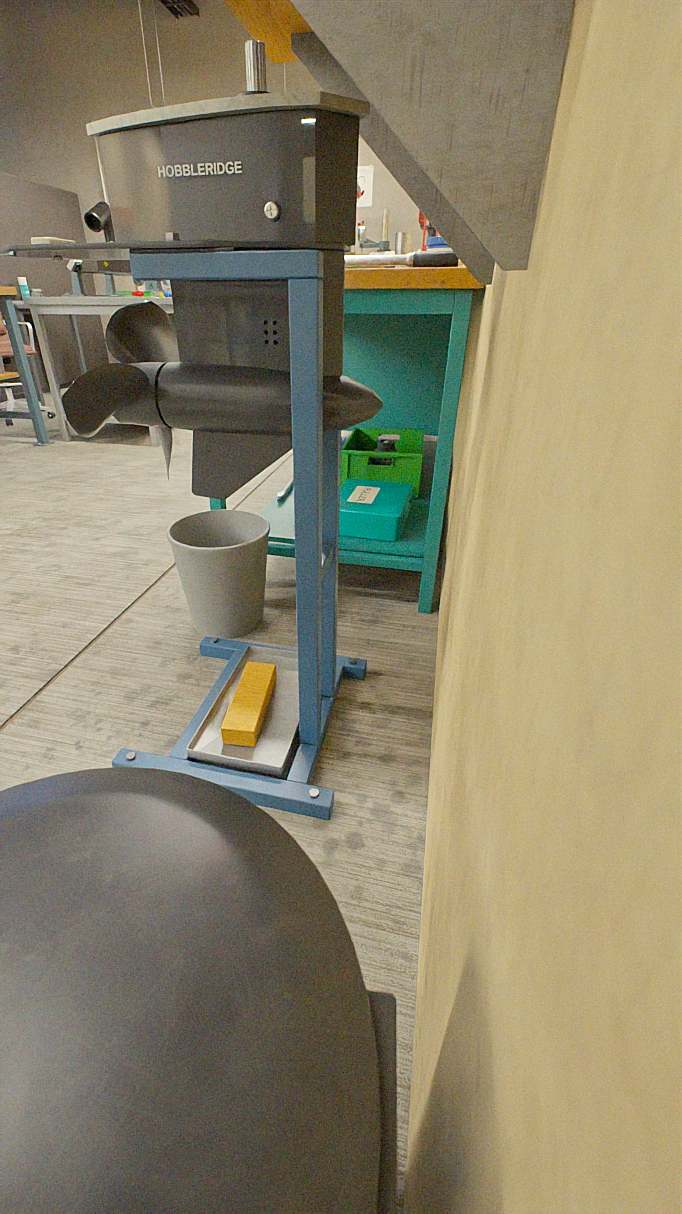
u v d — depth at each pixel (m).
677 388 0.129
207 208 0.668
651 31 0.185
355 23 0.388
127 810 0.290
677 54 0.157
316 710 0.997
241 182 0.640
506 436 0.457
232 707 1.076
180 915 0.238
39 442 3.357
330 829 0.927
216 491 0.909
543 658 0.231
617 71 0.225
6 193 4.458
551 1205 0.147
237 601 1.380
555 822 0.186
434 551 1.456
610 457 0.174
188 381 0.781
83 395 0.723
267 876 0.260
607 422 0.181
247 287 0.721
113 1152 0.171
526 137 0.397
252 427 0.797
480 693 0.425
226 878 0.256
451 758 0.608
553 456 0.260
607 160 0.224
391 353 2.106
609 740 0.146
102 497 2.475
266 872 0.262
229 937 0.231
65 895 0.243
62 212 5.098
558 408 0.262
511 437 0.424
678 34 0.158
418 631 1.479
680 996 0.097
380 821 0.941
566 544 0.216
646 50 0.188
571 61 0.350
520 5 0.364
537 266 0.393
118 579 1.752
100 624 1.510
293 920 0.242
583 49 0.312
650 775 0.119
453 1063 0.340
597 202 0.233
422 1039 0.554
